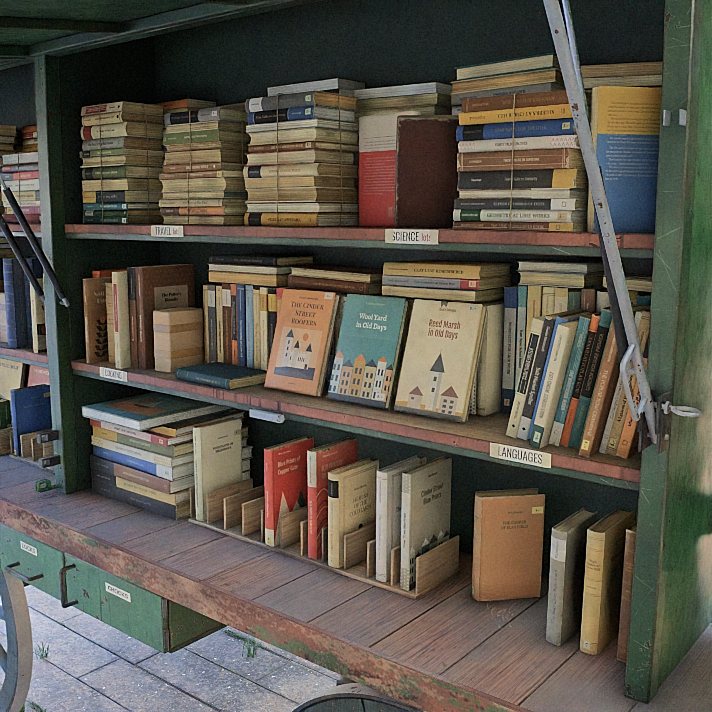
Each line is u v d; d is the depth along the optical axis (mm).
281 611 1554
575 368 1337
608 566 1389
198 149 1817
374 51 1810
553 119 1294
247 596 1616
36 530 2020
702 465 1337
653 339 1174
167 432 2010
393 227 1613
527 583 1604
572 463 1315
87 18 1648
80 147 2112
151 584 1749
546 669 1353
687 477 1279
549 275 1519
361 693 1717
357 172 1756
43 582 2039
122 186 1996
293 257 1912
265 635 1545
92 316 2104
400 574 1661
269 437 2163
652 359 1179
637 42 1460
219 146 1785
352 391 1667
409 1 1739
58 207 2082
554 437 1375
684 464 1260
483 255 1708
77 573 1937
